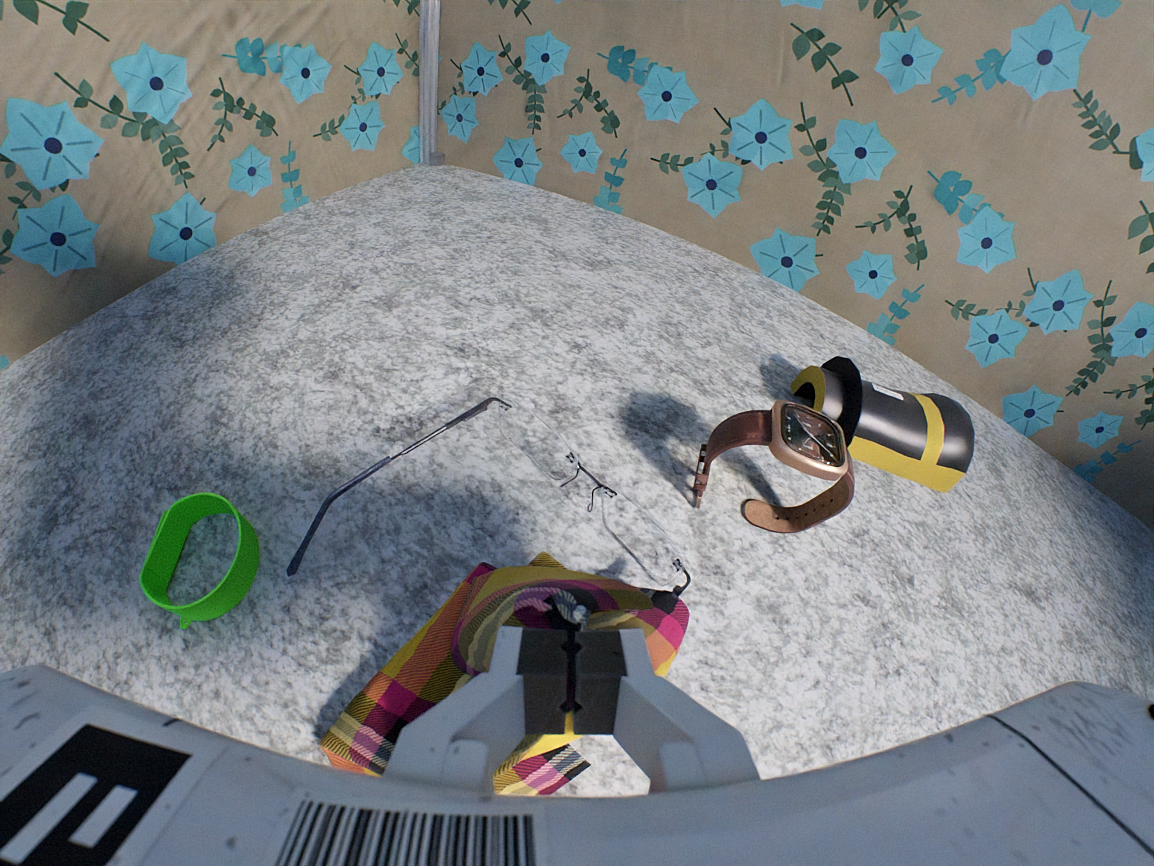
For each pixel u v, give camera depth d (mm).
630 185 457
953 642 186
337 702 136
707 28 297
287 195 393
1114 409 274
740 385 306
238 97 277
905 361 394
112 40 164
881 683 169
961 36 196
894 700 163
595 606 101
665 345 321
